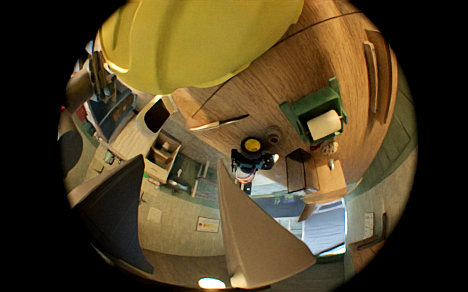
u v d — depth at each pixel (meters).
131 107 1.214
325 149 0.303
